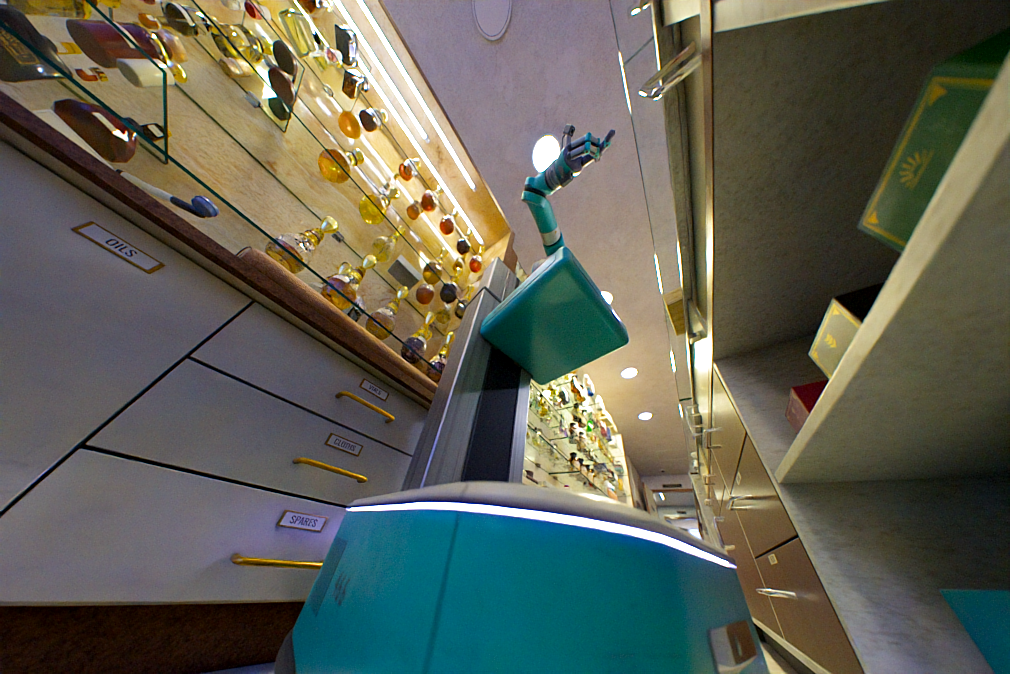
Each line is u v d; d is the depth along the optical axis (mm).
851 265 327
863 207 276
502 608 103
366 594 159
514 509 124
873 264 321
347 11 921
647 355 2843
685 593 130
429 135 1195
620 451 3495
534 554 113
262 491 368
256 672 331
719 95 227
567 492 137
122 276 305
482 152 1570
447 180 1340
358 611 157
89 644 254
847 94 214
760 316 409
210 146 617
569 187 1659
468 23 1170
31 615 234
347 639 150
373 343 547
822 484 328
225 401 358
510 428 592
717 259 346
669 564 130
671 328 2489
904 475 280
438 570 122
